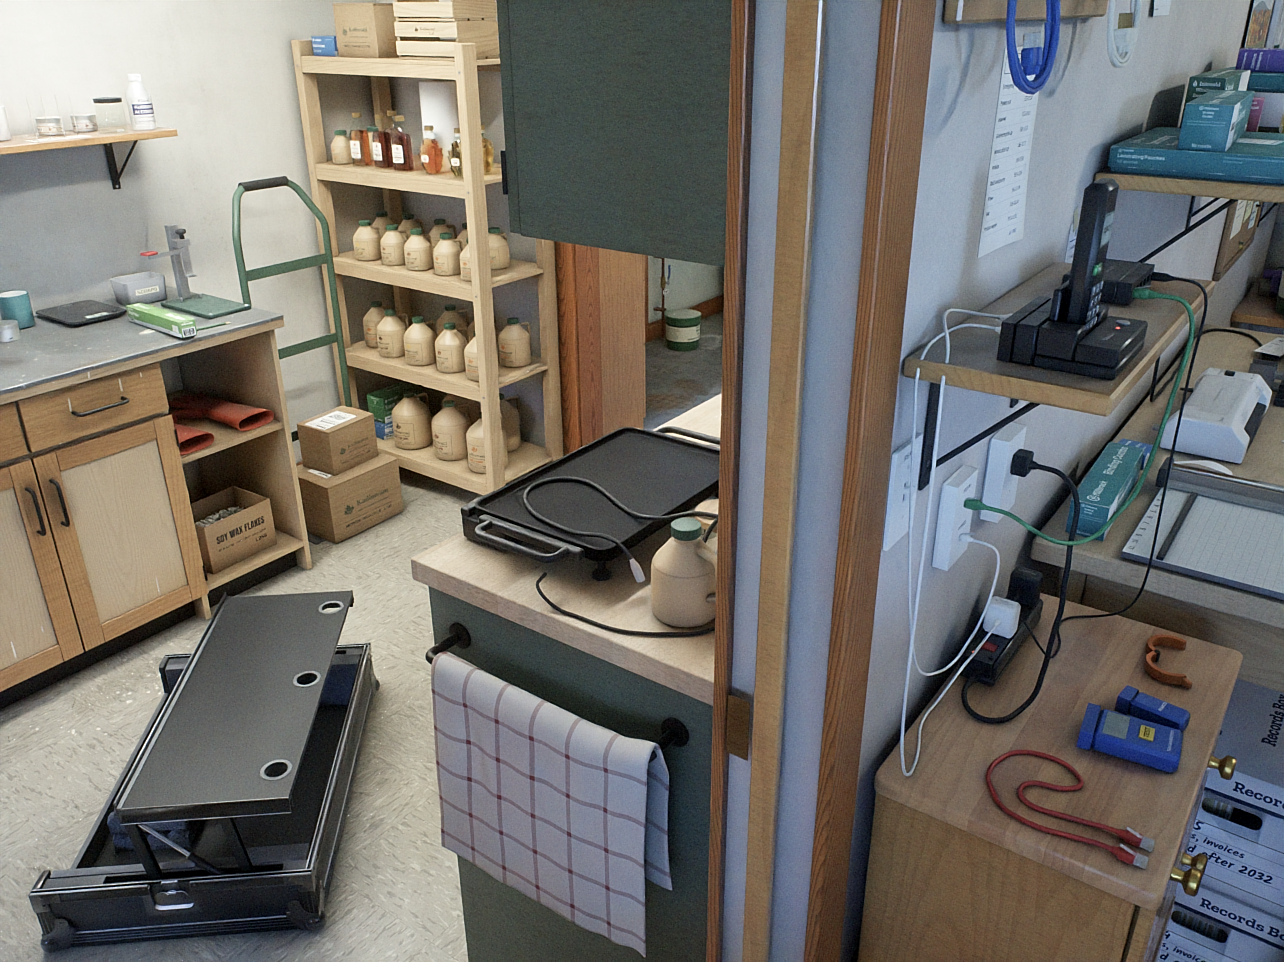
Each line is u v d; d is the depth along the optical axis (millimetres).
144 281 3115
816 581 1054
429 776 2478
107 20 3008
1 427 2488
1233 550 1583
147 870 1988
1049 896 1147
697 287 5954
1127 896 1075
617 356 4093
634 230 1137
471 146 3165
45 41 2889
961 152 1029
